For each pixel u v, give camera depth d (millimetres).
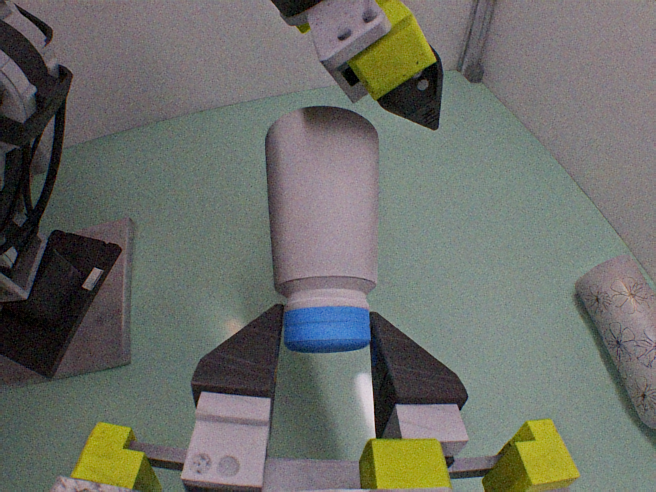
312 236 141
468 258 433
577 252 438
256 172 520
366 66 121
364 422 325
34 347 330
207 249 440
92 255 402
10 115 158
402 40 115
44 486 272
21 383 319
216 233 455
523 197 494
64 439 301
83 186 510
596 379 341
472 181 511
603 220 471
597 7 379
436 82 154
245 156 541
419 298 402
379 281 415
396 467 86
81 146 569
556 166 535
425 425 105
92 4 407
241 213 474
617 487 275
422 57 121
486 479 113
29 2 371
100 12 420
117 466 89
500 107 627
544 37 486
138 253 436
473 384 345
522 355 361
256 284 412
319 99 631
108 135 584
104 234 432
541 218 471
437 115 185
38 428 304
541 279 415
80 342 346
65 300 365
